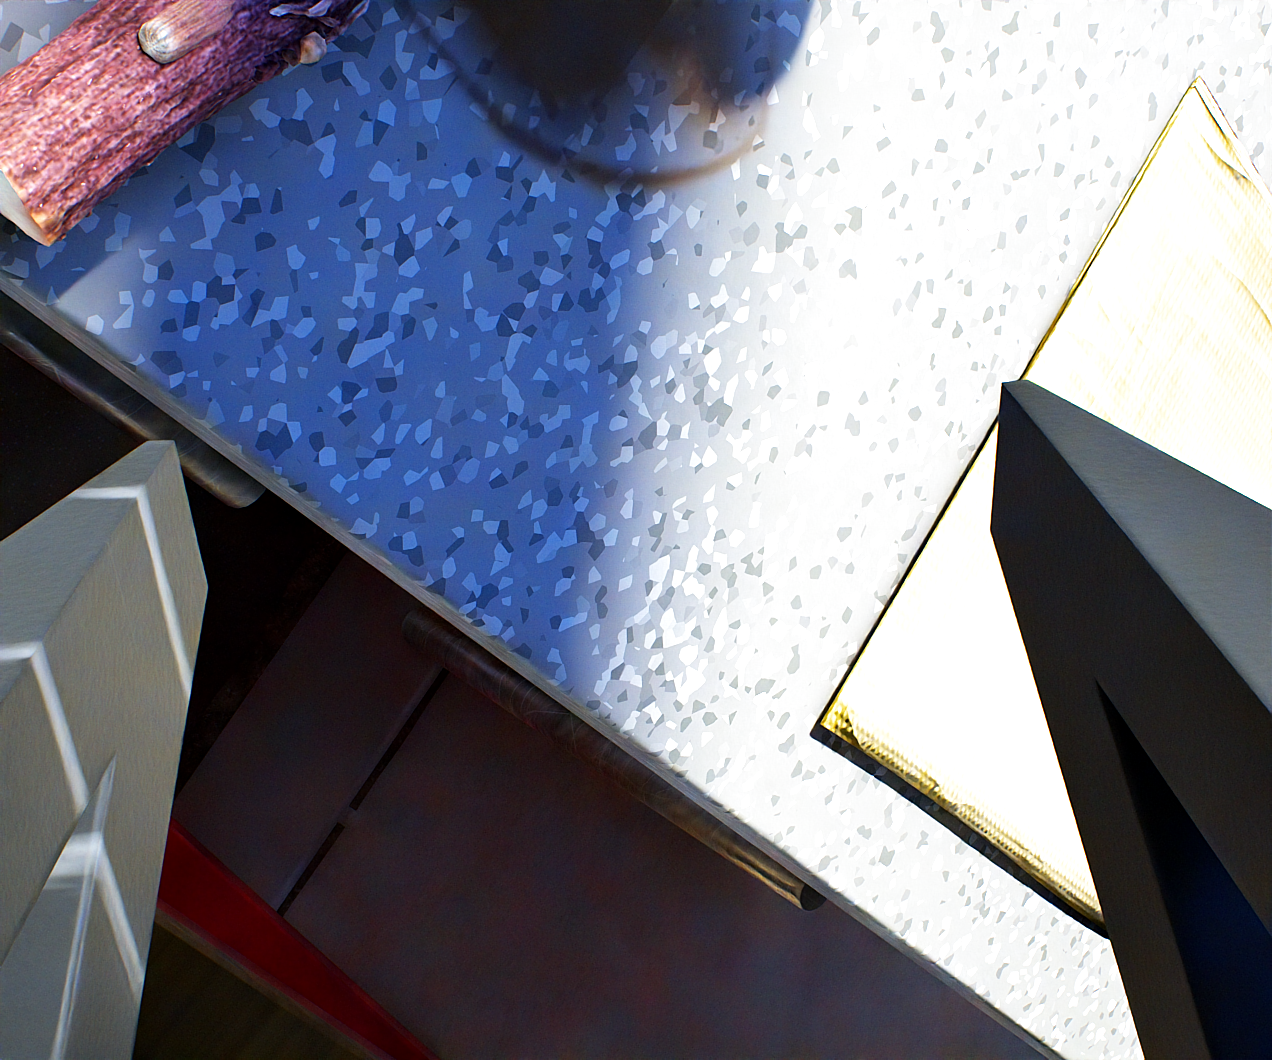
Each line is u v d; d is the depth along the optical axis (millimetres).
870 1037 1022
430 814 1240
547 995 1134
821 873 334
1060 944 401
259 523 1327
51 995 91
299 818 1278
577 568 269
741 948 1085
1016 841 369
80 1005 92
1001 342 315
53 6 191
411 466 243
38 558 95
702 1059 1065
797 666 309
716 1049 1064
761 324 276
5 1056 89
